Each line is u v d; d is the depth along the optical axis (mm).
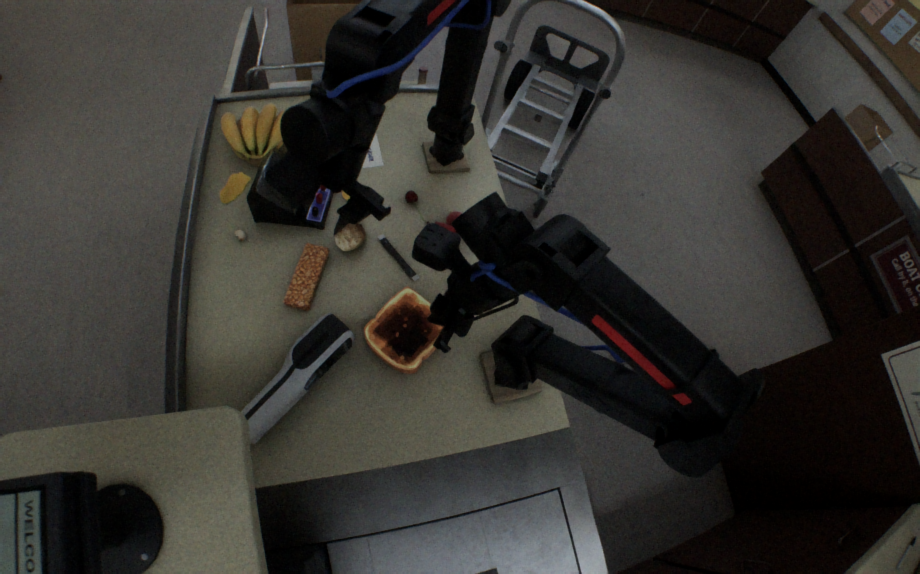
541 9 2847
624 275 367
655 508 1525
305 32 904
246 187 663
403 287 674
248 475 331
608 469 1540
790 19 3226
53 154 1350
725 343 1957
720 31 3358
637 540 1455
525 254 372
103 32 1688
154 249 1362
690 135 2634
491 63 2340
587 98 2050
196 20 1899
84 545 151
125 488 279
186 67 1741
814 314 2292
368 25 315
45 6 1647
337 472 538
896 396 939
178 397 490
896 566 737
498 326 693
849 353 1084
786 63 3572
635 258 1995
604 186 2139
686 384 334
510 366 536
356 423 572
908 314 890
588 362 483
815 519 1107
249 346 567
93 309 1204
